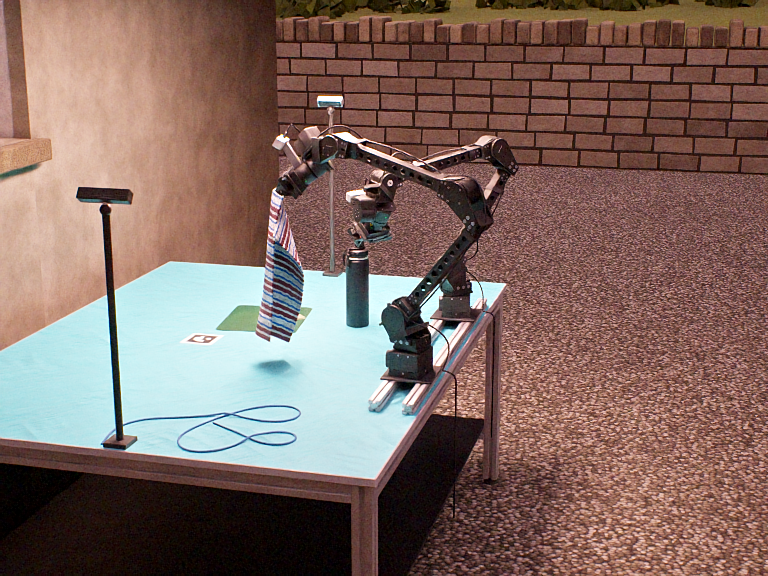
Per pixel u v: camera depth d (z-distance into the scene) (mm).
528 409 5101
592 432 4846
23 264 3759
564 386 5385
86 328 3667
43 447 2777
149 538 3423
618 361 5732
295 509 3608
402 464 3939
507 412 5066
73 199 4042
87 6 4050
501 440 4762
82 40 4031
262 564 3273
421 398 3030
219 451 2725
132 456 2720
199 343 3518
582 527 4015
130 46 4379
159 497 3691
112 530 3472
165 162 4739
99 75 4163
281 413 2960
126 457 2725
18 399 3056
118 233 4382
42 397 3071
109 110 4252
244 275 4311
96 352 3435
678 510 4142
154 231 4681
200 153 5075
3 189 3621
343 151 3091
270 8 5797
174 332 3627
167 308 3886
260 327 3274
